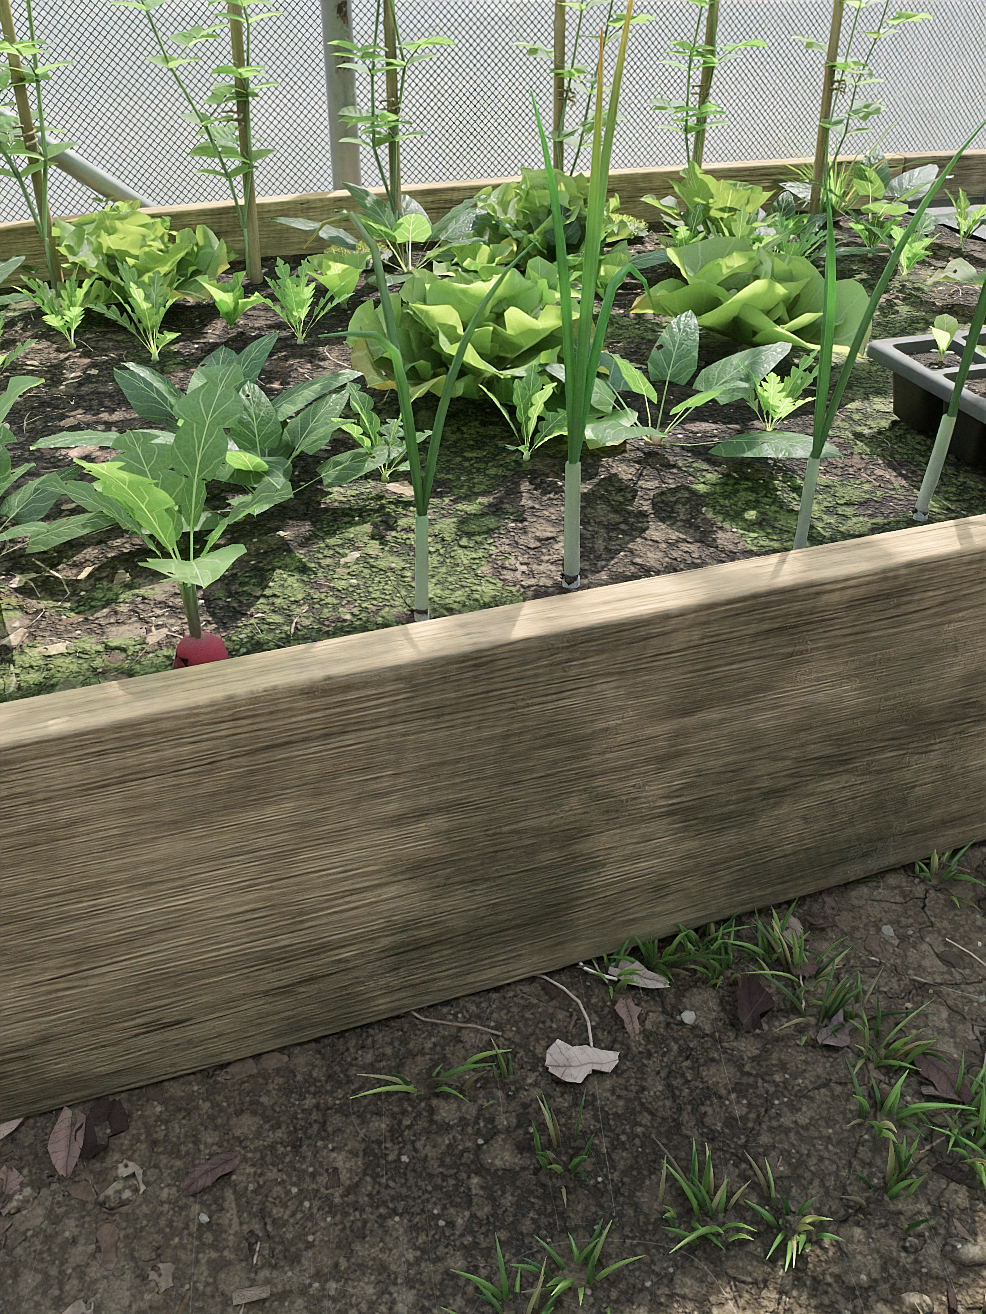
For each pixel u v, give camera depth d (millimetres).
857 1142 504
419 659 434
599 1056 539
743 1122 514
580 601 466
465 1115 514
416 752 459
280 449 680
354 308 975
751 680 504
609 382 756
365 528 636
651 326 941
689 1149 502
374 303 989
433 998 555
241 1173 486
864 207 1116
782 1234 461
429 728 454
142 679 421
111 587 587
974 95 1425
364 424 660
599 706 480
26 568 605
